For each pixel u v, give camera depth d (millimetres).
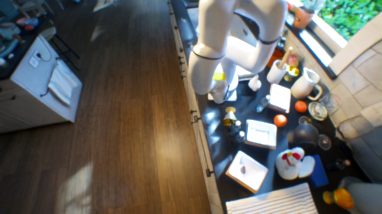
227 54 511
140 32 2577
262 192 501
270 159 559
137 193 1314
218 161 570
